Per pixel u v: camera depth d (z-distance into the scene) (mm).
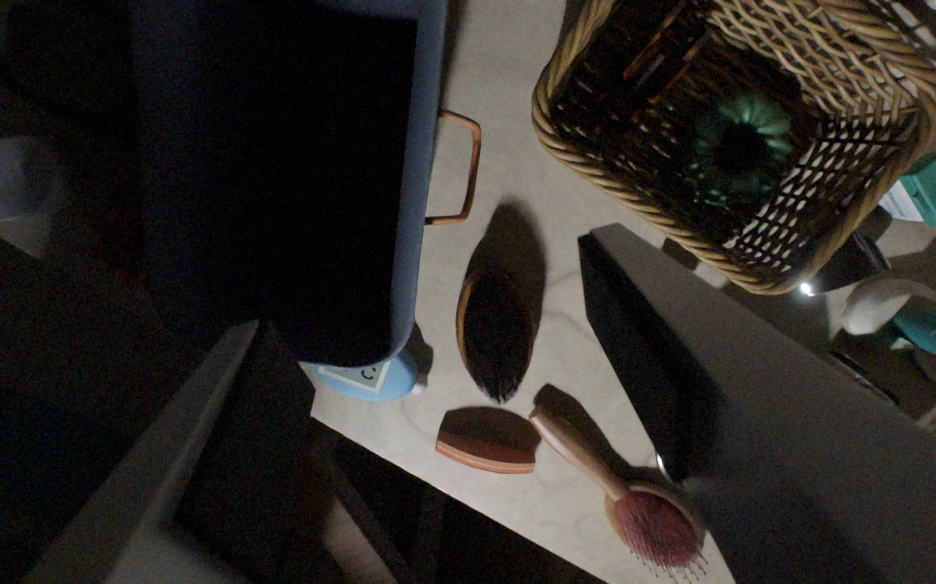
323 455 674
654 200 334
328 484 654
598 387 386
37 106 304
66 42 272
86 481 1456
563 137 321
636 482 403
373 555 690
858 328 352
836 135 306
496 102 322
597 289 63
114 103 298
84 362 1338
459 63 315
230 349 63
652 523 398
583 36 246
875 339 350
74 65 275
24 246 357
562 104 314
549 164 334
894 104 270
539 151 331
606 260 60
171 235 216
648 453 404
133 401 1374
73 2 302
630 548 397
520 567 837
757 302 362
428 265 357
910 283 342
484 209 344
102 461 1432
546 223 346
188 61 203
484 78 317
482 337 341
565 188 338
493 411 394
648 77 284
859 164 282
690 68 313
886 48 244
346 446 1116
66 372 1349
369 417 397
